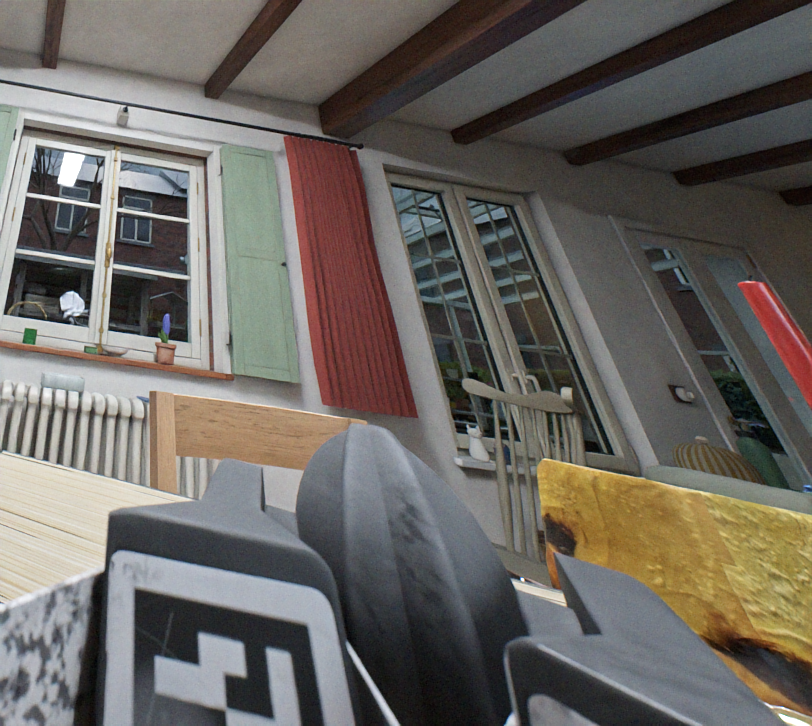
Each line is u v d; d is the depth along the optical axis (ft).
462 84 7.777
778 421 7.102
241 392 6.213
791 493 3.206
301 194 7.167
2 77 8.311
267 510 0.176
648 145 8.178
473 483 6.051
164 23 7.384
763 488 3.321
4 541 0.411
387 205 8.085
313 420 1.990
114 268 7.348
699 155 8.783
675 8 5.776
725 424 6.887
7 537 0.415
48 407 5.283
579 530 0.836
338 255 6.713
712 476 3.567
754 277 8.433
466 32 5.914
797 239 9.048
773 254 8.766
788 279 8.512
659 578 0.728
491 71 7.366
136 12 7.233
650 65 6.345
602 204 8.795
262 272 6.872
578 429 3.954
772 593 0.647
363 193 7.491
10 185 7.561
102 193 7.932
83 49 8.355
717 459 5.887
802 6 5.170
